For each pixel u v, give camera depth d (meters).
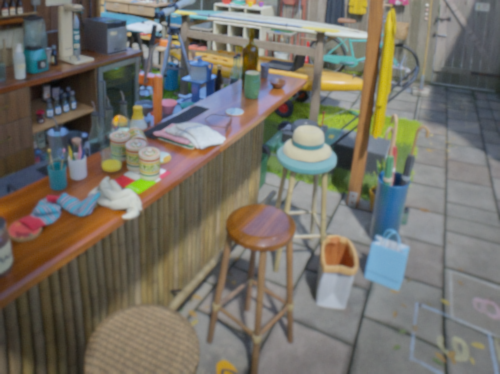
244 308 1.882
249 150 2.606
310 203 2.904
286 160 2.163
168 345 0.983
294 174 2.147
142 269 1.679
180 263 1.964
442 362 1.573
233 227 1.560
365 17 6.349
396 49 6.125
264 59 5.348
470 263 2.153
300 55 4.709
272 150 3.576
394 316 1.810
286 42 6.899
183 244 1.972
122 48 3.714
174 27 4.365
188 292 1.766
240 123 1.890
